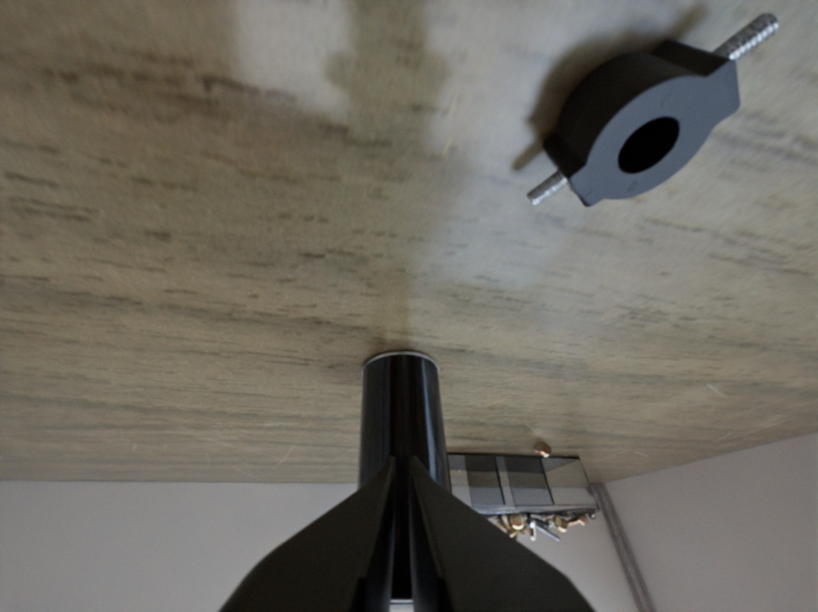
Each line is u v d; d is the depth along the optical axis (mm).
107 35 77
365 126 96
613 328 193
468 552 55
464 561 52
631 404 303
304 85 87
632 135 94
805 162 112
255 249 132
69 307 157
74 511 442
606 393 278
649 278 158
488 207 121
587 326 190
